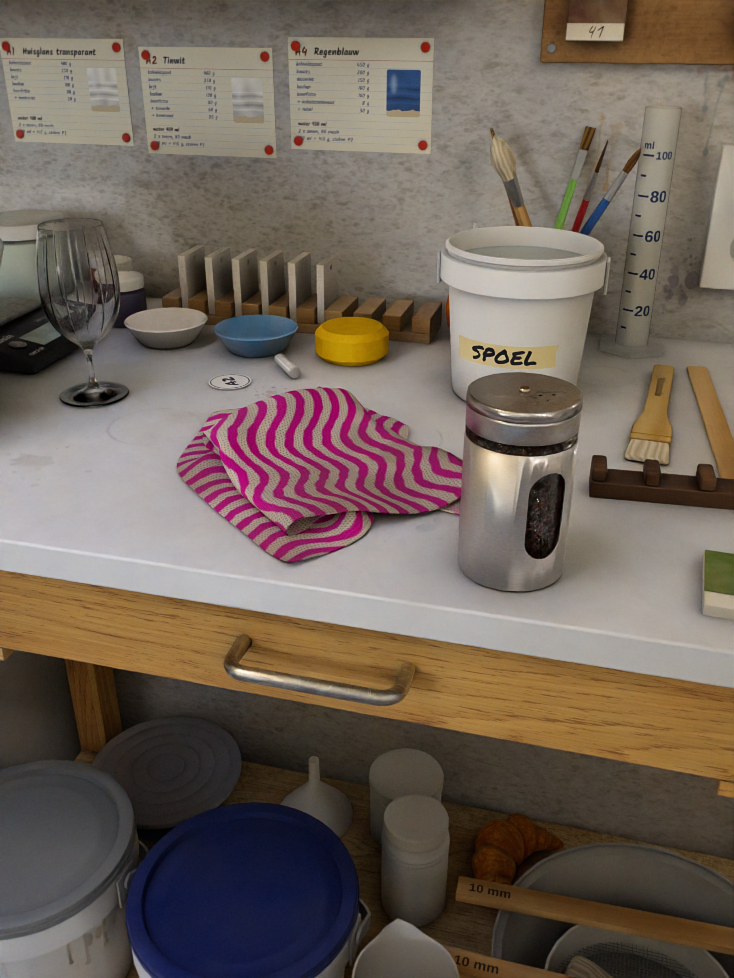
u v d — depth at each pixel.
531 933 1.028
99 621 0.636
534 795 1.284
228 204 1.020
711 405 0.774
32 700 1.310
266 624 0.598
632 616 0.511
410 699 0.594
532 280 0.701
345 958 0.880
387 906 1.098
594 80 0.871
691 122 0.866
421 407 0.778
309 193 0.991
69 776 1.051
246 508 0.617
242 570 0.553
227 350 0.908
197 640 0.620
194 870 0.936
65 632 0.650
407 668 0.576
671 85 0.856
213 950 0.856
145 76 0.980
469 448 0.511
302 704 1.322
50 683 1.351
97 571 0.575
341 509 0.586
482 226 0.958
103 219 1.068
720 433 0.723
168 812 1.170
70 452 0.699
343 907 0.889
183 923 0.882
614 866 1.058
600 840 1.207
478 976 0.903
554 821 1.295
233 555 0.568
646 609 0.517
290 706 1.330
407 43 0.899
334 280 0.964
